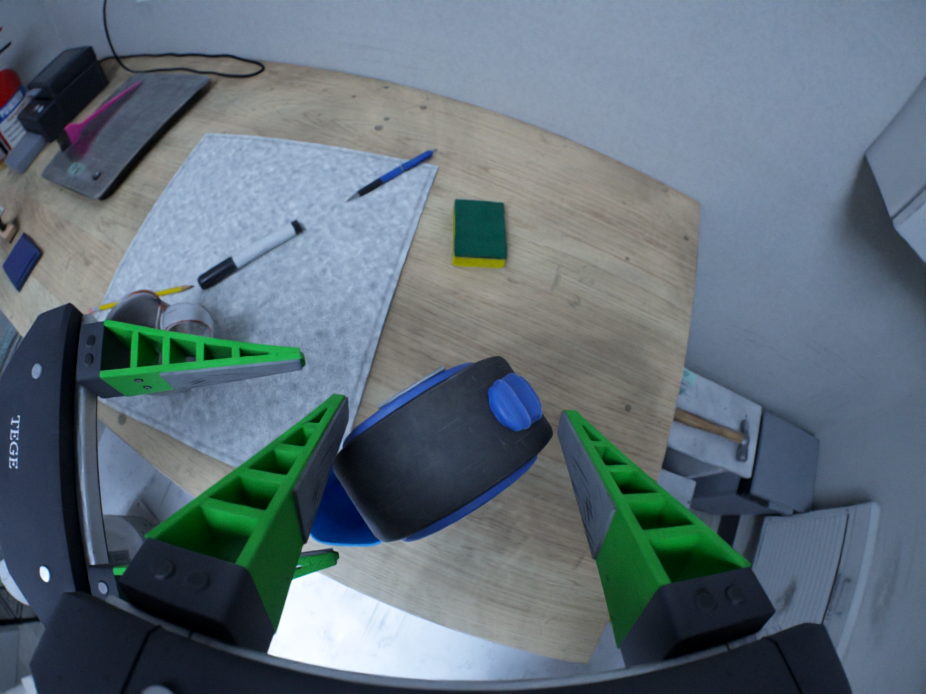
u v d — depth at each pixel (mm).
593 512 93
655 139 514
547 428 124
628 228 522
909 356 514
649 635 56
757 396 944
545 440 120
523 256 488
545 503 386
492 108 589
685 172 536
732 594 53
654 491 88
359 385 409
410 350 433
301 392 401
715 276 684
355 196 487
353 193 497
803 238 504
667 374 448
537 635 334
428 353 434
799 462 859
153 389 129
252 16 530
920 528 406
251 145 523
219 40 595
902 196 248
